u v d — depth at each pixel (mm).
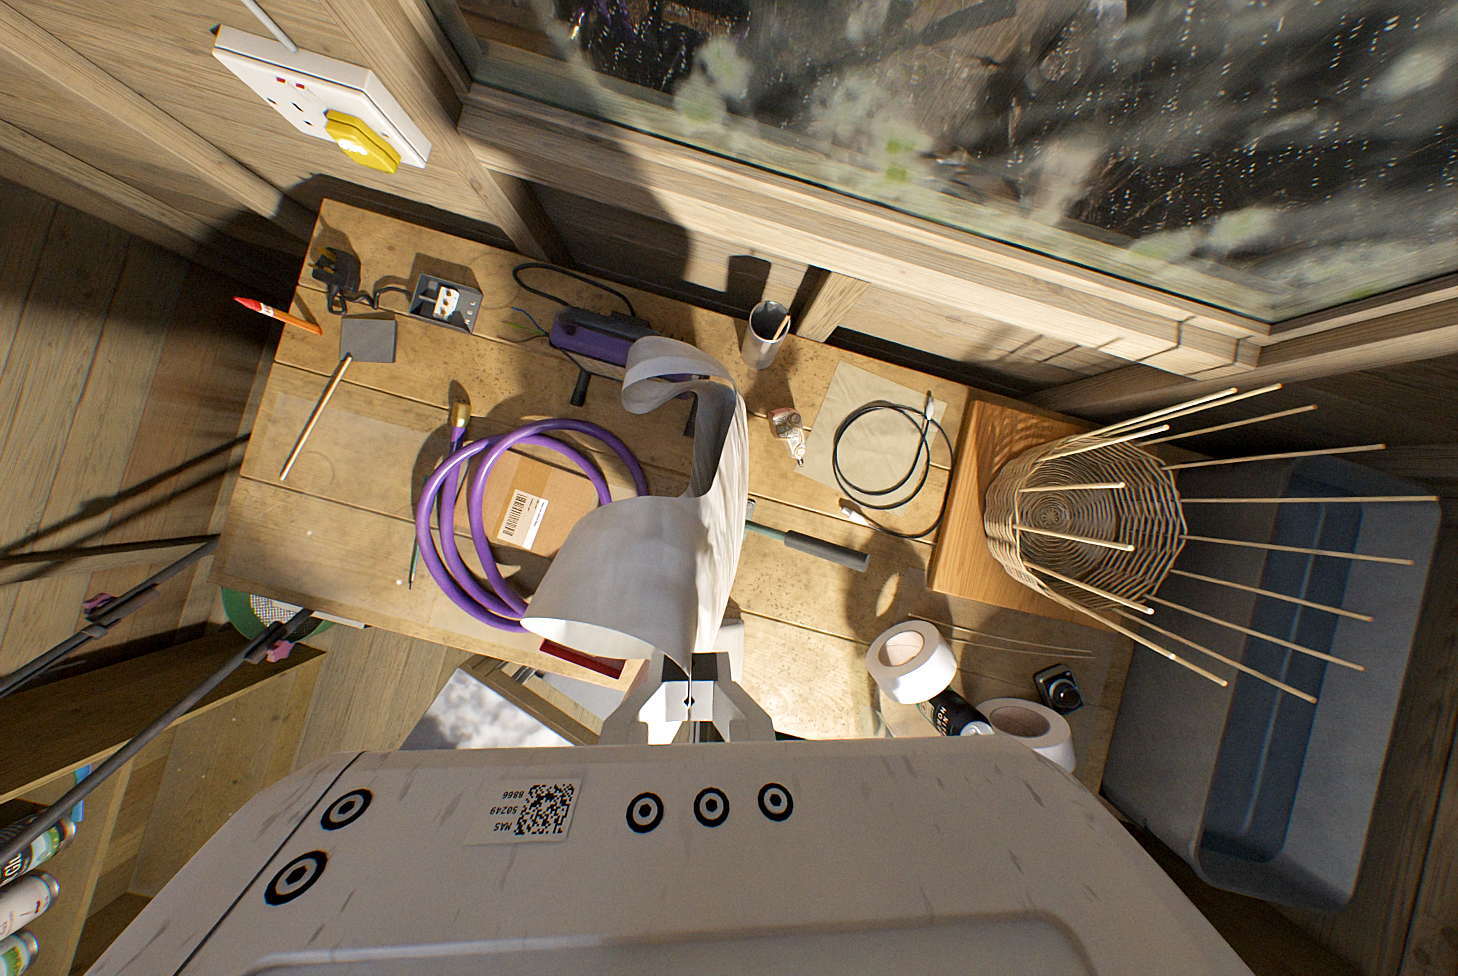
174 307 1067
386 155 435
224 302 1164
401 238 577
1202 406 408
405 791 91
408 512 572
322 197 683
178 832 1281
